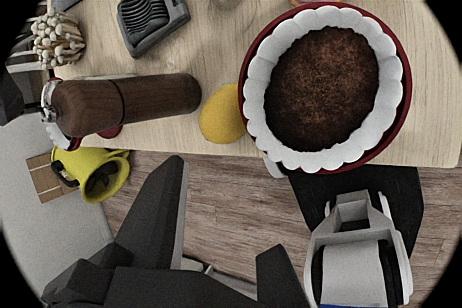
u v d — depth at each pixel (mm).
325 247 422
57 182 1587
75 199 1792
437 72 167
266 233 1231
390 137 134
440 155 185
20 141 1379
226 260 1455
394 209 729
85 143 454
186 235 1561
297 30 144
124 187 1732
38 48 326
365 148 139
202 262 1580
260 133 177
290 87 159
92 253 1932
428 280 880
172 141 334
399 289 304
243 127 227
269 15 219
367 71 137
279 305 103
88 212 1905
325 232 486
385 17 174
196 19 255
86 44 359
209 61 265
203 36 258
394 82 122
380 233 416
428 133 186
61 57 334
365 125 147
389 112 127
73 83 151
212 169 1262
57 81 223
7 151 1292
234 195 1249
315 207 868
